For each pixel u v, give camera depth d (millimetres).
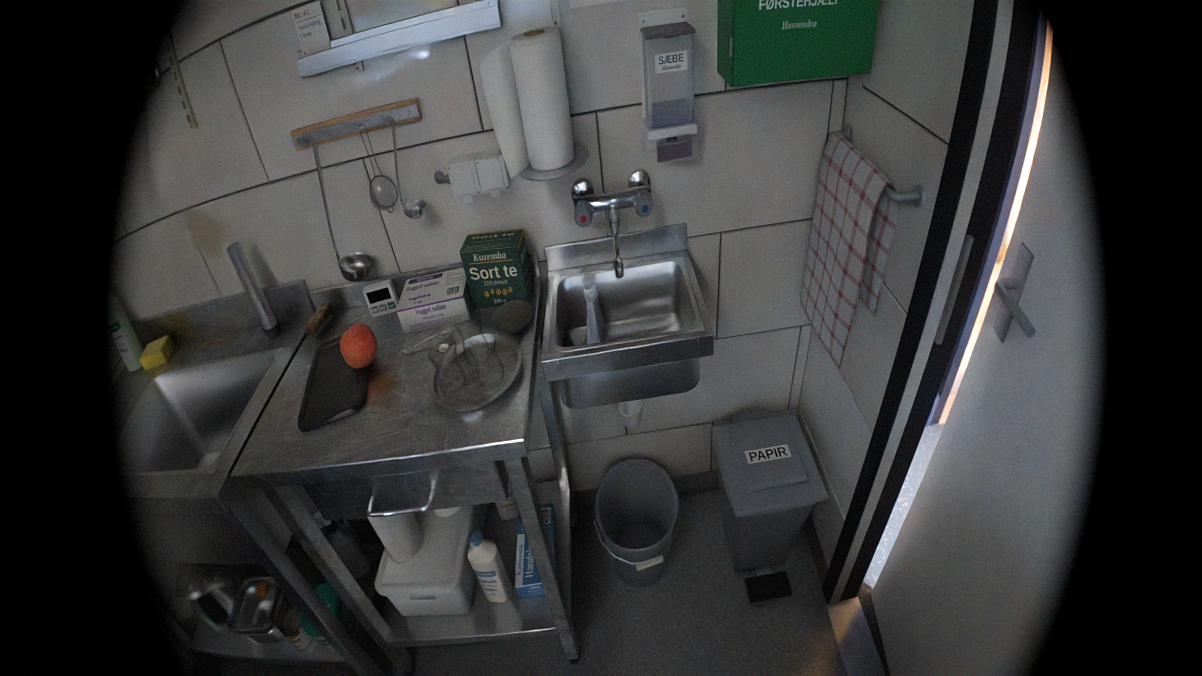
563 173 929
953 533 961
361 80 972
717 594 1507
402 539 1256
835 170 1011
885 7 850
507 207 1149
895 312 955
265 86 952
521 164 958
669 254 1219
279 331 1194
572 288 1220
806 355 1457
